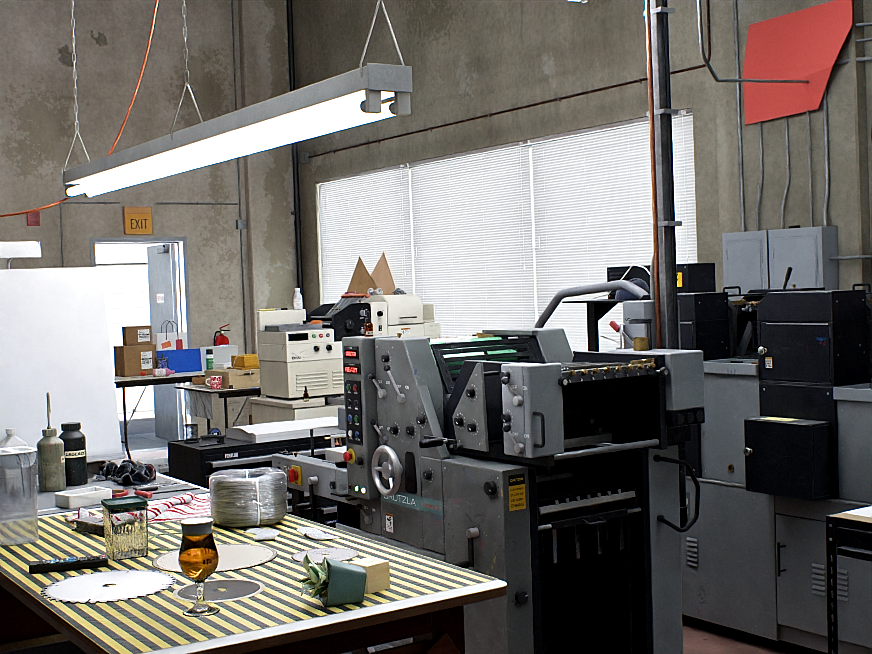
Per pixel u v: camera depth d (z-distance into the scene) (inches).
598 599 171.18
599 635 171.38
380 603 95.83
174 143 143.21
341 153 473.49
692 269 246.68
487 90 390.69
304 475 195.73
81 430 169.59
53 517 138.14
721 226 303.94
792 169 284.06
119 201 465.12
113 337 628.62
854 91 268.23
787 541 189.39
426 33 418.78
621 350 168.06
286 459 200.99
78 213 456.08
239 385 343.20
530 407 144.99
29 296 169.33
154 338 421.67
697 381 161.03
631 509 161.94
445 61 409.92
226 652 85.94
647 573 163.00
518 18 375.07
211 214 486.84
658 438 159.33
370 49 450.97
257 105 122.92
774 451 184.83
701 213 314.74
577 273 359.55
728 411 199.22
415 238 433.51
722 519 200.89
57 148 451.21
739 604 198.56
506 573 149.40
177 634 88.89
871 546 144.16
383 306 305.18
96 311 174.29
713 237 311.65
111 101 462.77
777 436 184.18
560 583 178.26
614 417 166.43
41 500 149.64
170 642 86.89
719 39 300.97
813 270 273.17
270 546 118.69
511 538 149.75
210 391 337.08
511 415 147.87
